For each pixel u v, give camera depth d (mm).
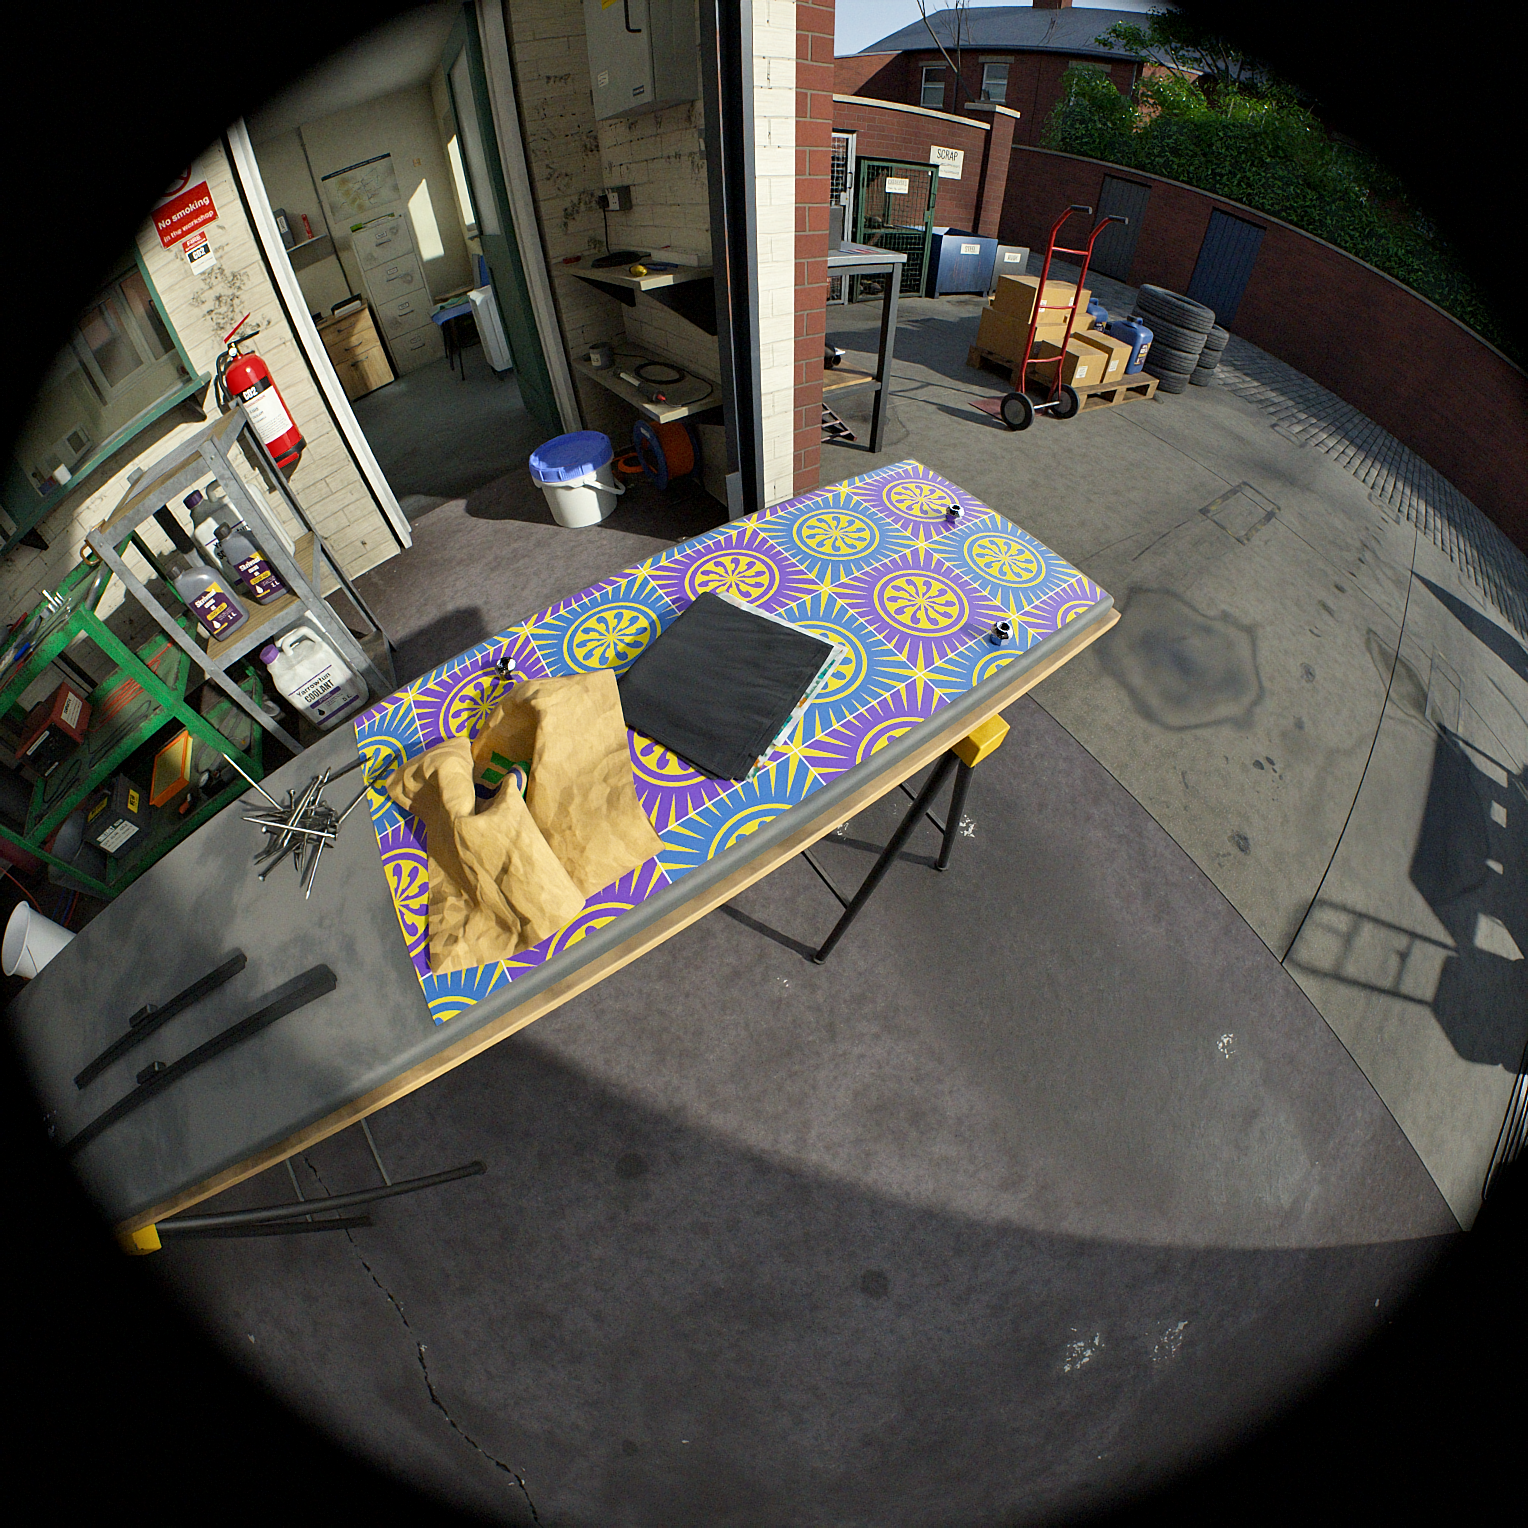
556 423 2091
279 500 1369
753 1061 976
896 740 482
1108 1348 597
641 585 590
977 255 3679
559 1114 901
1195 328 2538
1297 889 1118
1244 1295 597
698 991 1050
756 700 487
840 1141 891
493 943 376
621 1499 422
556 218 1280
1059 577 607
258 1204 665
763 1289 729
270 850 402
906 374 2708
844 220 2994
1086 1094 913
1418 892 1067
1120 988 1028
